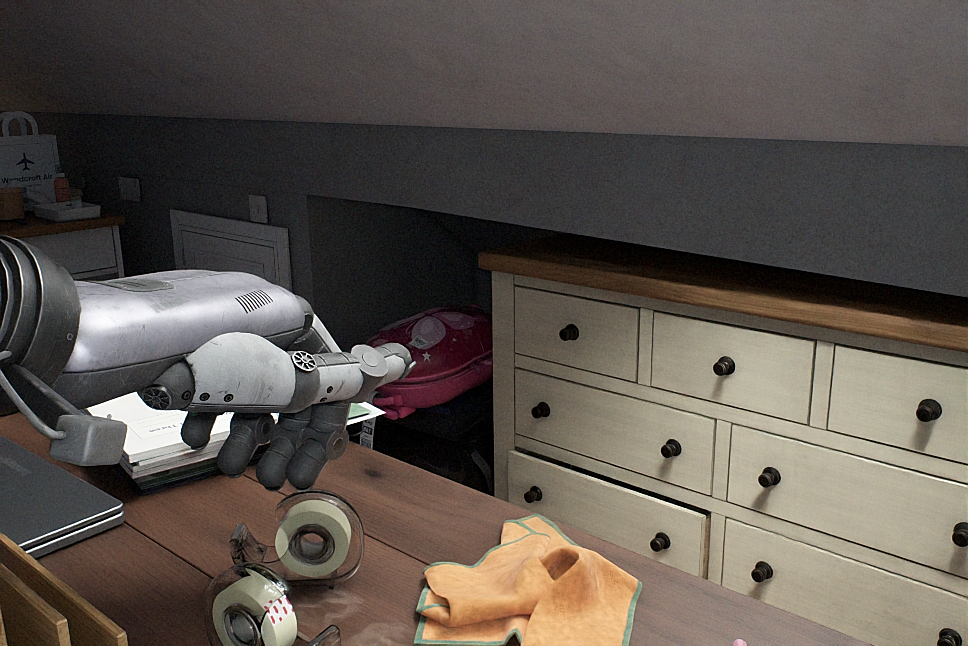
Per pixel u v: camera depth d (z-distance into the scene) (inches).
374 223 116.33
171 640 24.75
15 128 159.73
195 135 120.88
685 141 72.49
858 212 64.51
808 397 69.91
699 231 73.34
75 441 13.71
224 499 32.99
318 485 34.01
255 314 21.55
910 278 63.07
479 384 99.93
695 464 78.20
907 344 64.16
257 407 21.51
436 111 87.34
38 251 17.88
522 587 25.01
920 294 69.68
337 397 23.48
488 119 84.28
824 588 72.41
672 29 60.28
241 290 21.90
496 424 93.86
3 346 16.64
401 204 96.53
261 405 21.51
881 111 59.23
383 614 25.79
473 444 97.46
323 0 76.17
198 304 20.46
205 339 20.28
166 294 20.48
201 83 106.92
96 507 30.84
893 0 49.79
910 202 62.01
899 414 65.46
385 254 118.67
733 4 55.48
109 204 142.08
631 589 26.26
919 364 63.77
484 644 24.24
